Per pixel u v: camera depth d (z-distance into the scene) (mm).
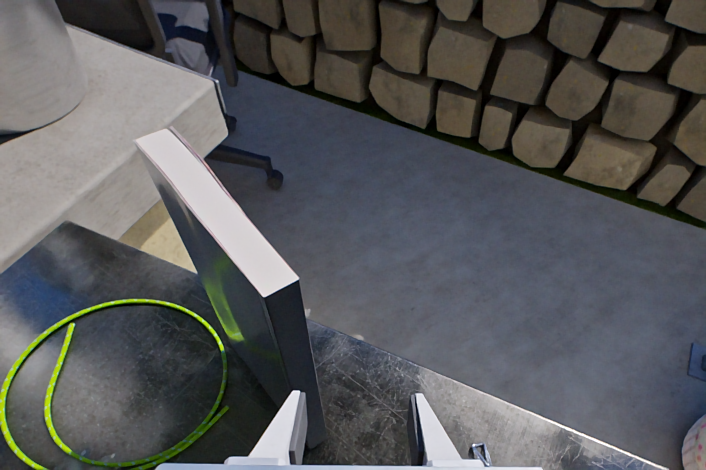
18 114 532
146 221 651
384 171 1739
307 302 1427
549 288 1521
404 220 1623
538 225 1658
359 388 421
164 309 447
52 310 438
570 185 1775
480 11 1550
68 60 553
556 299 1501
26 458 368
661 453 1269
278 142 1777
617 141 1629
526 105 1730
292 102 1902
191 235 269
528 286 1519
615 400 1338
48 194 507
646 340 1449
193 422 395
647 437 1289
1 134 541
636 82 1465
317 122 1851
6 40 484
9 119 532
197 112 621
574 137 1753
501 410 420
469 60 1593
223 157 1536
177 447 381
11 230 480
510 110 1688
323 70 1842
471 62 1596
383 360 437
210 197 227
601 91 1508
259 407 406
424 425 141
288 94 1926
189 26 1195
